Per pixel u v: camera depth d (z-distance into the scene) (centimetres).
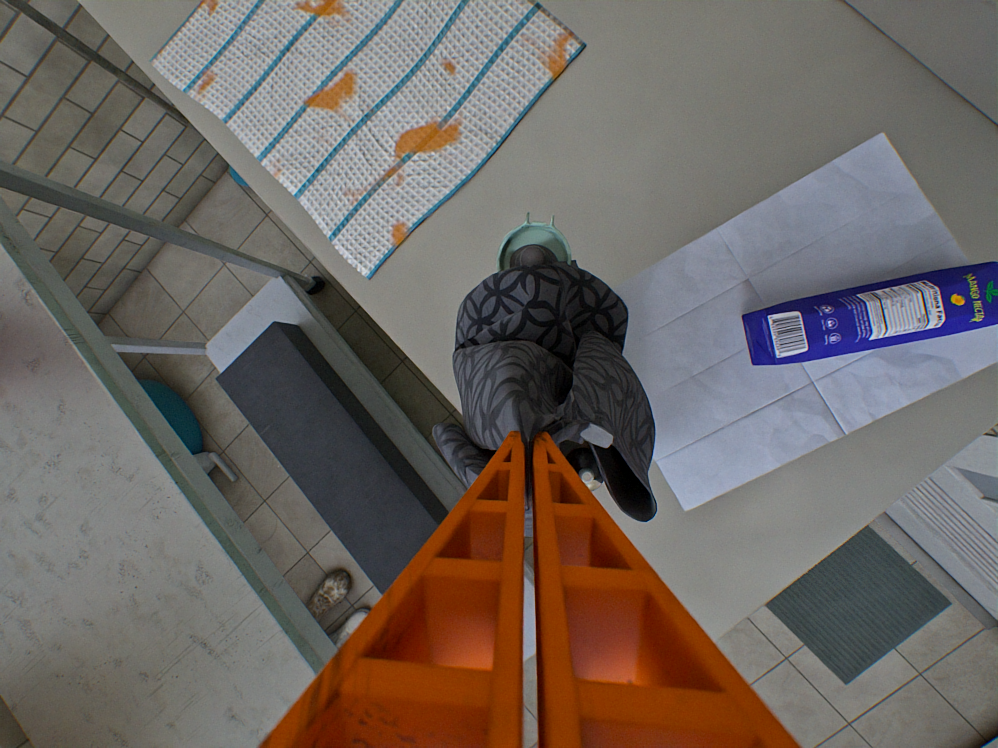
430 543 5.6
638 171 33.4
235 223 135.7
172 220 135.5
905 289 27.3
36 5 79.4
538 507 6.5
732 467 32.5
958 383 29.9
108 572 42.1
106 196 115.1
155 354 141.6
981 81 28.0
